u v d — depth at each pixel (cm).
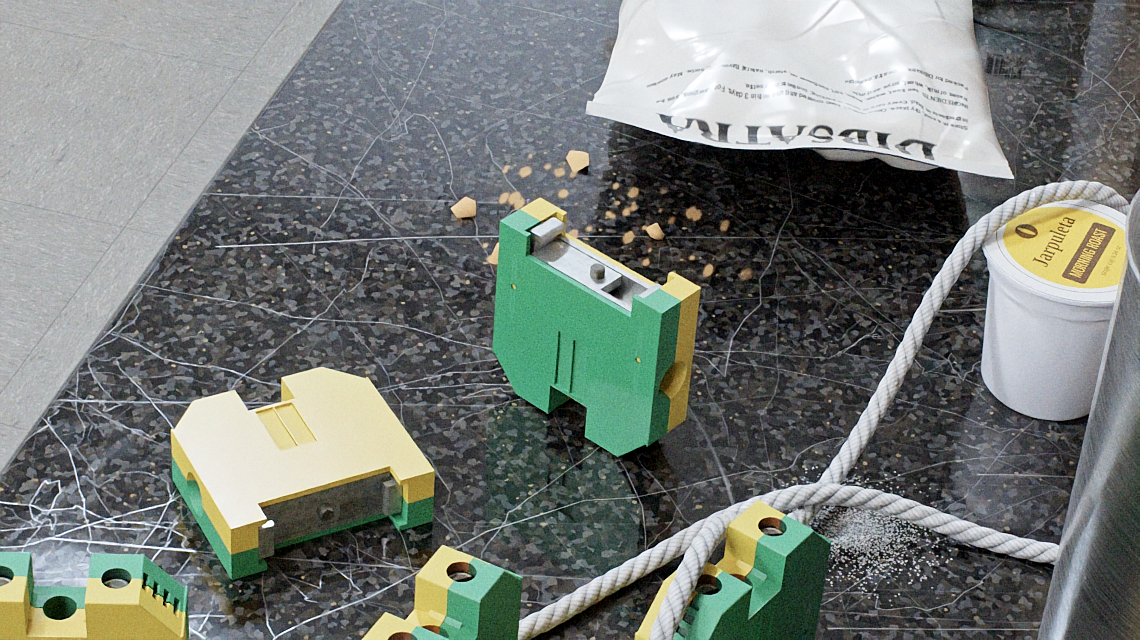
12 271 228.7
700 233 75.5
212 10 269.6
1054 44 86.7
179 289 71.3
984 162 74.8
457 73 82.0
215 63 260.7
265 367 68.7
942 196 78.2
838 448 67.7
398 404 67.9
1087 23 88.1
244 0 271.8
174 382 67.9
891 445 68.0
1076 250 68.1
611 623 61.6
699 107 75.1
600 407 66.3
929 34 78.3
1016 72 84.9
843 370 70.6
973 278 74.7
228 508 61.4
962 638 62.0
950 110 76.0
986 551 64.7
